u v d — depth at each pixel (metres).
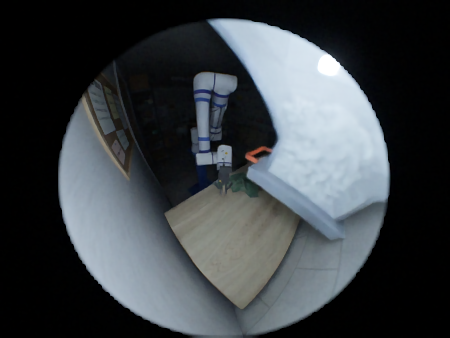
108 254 0.058
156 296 0.068
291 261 0.269
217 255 0.351
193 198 0.586
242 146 3.423
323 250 0.167
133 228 0.180
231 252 0.365
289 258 0.299
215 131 0.833
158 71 0.985
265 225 0.477
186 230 0.428
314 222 0.089
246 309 0.151
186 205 0.541
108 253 0.059
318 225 0.084
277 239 0.410
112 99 0.210
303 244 0.296
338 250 0.112
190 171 2.103
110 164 0.190
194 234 0.418
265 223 0.487
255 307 0.143
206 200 0.584
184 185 1.773
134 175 0.409
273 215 0.527
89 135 0.090
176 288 0.132
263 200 0.613
